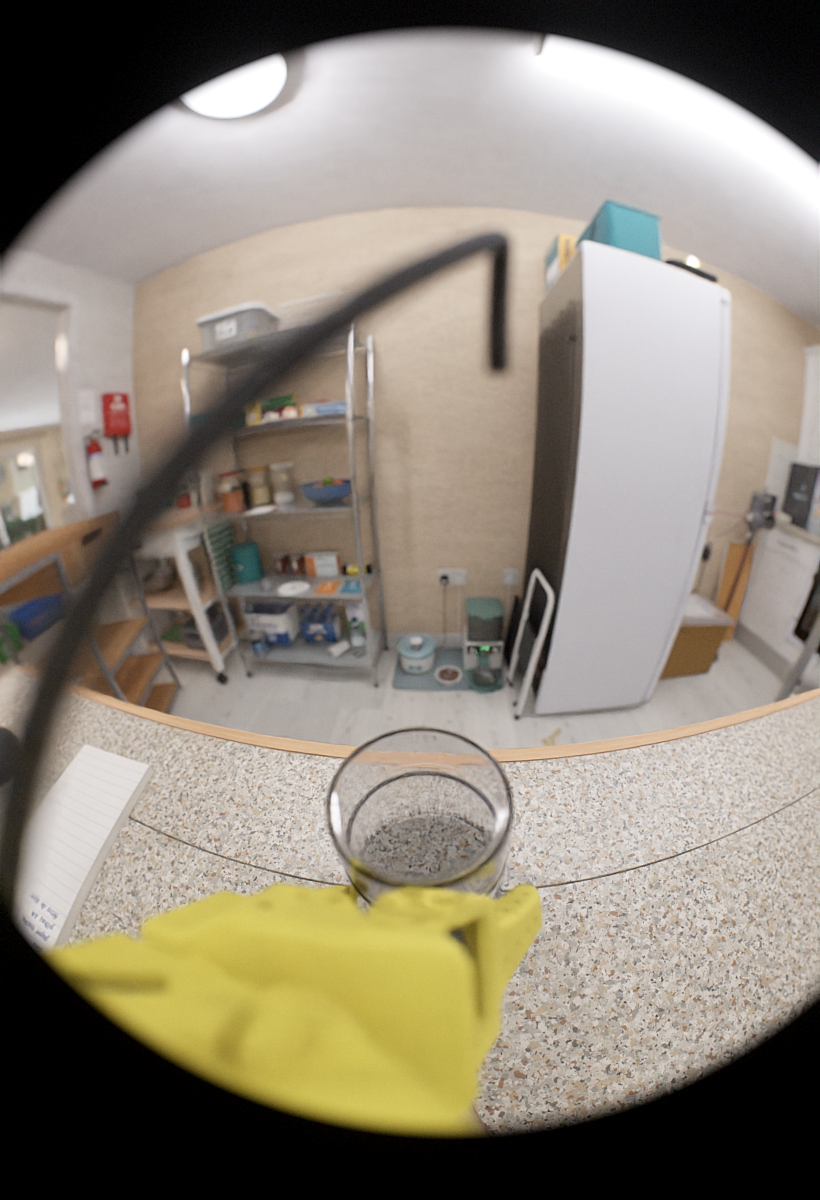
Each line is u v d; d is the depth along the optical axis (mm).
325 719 1299
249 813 152
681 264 601
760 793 143
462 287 1077
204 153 308
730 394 1212
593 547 1002
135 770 148
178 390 1188
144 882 88
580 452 876
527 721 1320
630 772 187
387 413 1323
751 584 1635
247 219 742
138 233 520
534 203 818
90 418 910
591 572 1039
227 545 1394
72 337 638
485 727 1295
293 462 1399
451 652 1792
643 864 125
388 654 1766
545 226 921
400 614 1751
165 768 165
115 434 1072
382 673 1614
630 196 640
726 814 139
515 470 1437
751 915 75
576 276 692
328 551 1594
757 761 168
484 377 1259
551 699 1281
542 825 159
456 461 1420
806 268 547
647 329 702
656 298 653
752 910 77
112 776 136
